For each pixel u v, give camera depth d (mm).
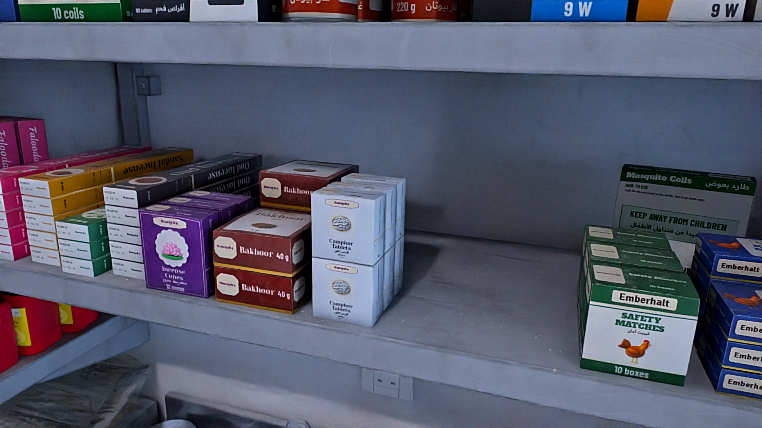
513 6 655
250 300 513
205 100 832
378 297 490
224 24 438
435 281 585
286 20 431
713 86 608
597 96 650
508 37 370
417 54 394
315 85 766
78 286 574
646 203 580
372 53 404
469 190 732
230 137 834
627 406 410
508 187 713
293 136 798
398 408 861
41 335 777
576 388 420
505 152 703
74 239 569
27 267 599
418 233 746
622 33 347
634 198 585
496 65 378
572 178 684
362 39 404
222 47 444
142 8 471
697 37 335
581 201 687
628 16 410
